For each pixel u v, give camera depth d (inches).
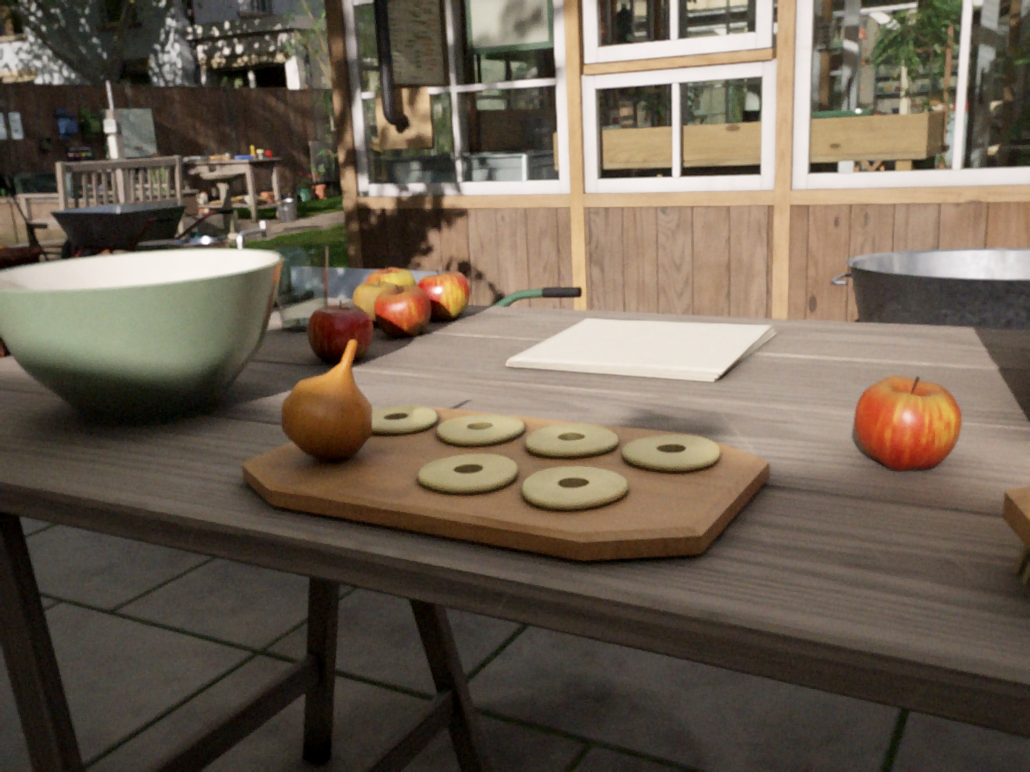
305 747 67.17
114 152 388.38
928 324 86.56
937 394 26.34
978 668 17.46
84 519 28.67
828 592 20.30
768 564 21.68
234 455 31.10
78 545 106.29
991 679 17.34
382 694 74.88
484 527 23.08
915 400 25.95
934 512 24.03
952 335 42.27
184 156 582.29
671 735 68.15
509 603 22.01
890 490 25.59
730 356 38.99
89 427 35.08
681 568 21.69
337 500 25.13
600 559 21.99
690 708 71.13
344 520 25.35
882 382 27.10
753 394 34.97
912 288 86.48
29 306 31.39
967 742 66.04
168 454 31.56
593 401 35.13
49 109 507.13
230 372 35.32
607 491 23.74
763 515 24.33
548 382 38.05
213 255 40.32
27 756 69.86
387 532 24.47
